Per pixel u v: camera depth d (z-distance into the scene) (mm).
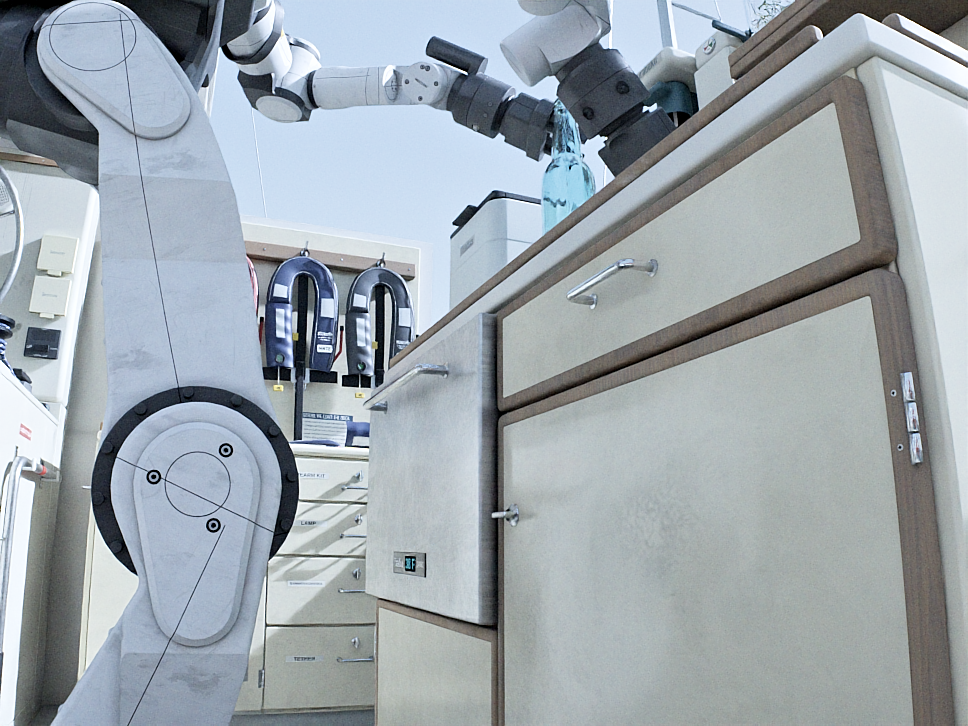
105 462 457
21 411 1627
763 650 440
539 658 710
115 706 433
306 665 1981
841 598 391
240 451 463
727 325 523
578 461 685
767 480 458
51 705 2118
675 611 527
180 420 461
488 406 873
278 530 490
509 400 839
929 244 392
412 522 1057
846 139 418
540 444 761
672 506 547
